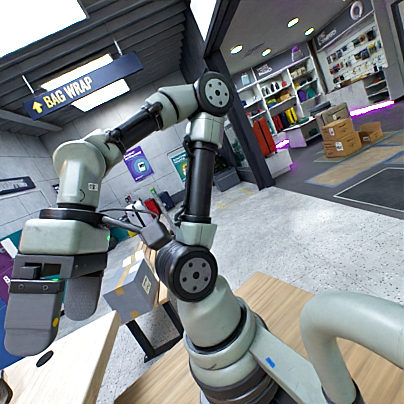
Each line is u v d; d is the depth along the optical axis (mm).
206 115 320
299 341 444
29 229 209
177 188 6669
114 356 1879
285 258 2026
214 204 4763
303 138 5715
